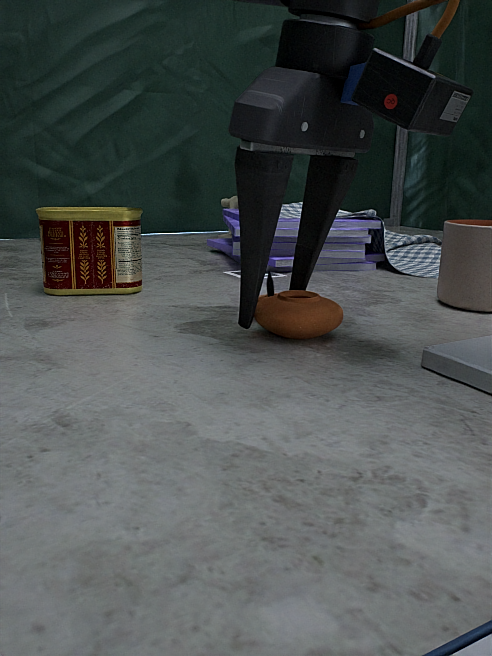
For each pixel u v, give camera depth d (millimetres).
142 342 429
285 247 741
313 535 205
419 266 799
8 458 255
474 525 213
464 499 230
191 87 1114
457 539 205
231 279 683
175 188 1149
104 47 1020
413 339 451
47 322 479
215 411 309
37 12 958
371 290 636
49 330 455
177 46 1086
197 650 155
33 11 955
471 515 219
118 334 448
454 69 1243
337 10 366
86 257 571
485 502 228
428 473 249
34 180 1016
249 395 332
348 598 175
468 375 351
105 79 1033
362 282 681
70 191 1051
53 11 970
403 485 239
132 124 1074
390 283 678
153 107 1090
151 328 467
